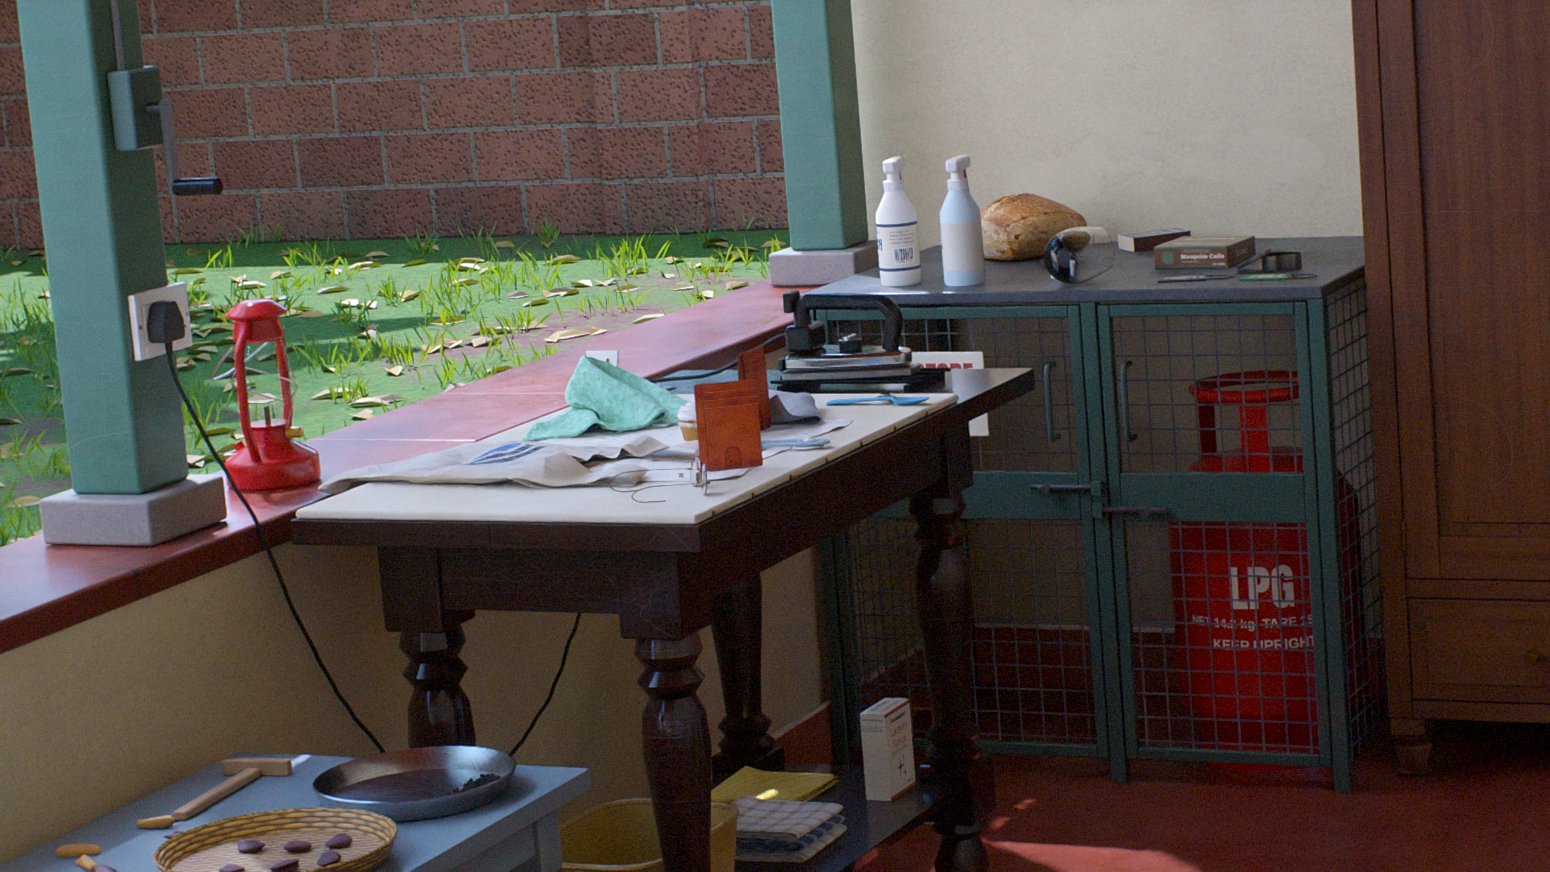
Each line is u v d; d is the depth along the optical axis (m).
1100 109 6.448
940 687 5.339
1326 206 6.305
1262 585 5.928
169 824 4.229
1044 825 5.807
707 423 4.637
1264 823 5.720
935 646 5.324
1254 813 5.779
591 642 5.496
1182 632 6.051
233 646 4.642
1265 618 5.937
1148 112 6.411
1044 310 5.918
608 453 4.824
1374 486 6.004
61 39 4.505
